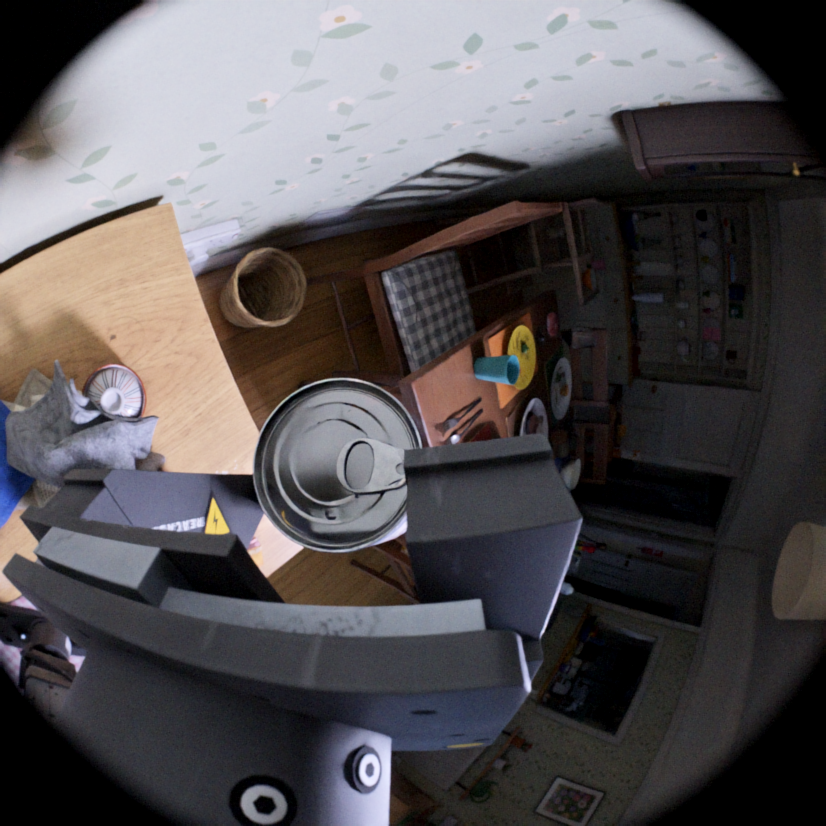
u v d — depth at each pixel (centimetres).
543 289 243.6
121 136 16.2
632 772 111.0
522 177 101.2
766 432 184.4
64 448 21.2
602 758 133.2
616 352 225.6
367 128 38.5
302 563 137.2
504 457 5.3
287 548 52.5
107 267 28.6
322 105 28.0
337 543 12.8
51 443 22.8
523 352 99.8
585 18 14.4
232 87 18.4
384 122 37.7
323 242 128.7
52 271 23.0
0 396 19.6
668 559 309.2
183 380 38.6
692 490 445.0
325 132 35.8
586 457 271.4
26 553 21.3
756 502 207.5
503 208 61.8
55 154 11.9
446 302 112.5
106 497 5.9
